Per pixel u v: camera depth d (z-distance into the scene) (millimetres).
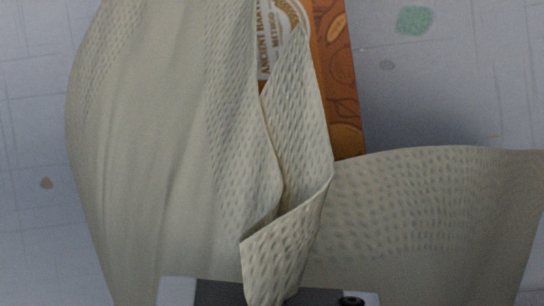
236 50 249
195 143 254
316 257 241
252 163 226
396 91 442
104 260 319
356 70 441
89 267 453
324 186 197
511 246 332
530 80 442
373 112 444
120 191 293
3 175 448
